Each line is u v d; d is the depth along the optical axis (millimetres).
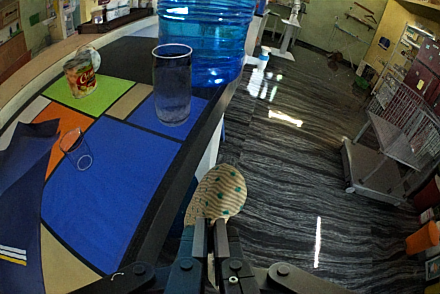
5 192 135
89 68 324
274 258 901
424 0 1076
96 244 168
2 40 1042
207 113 376
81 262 143
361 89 3041
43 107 297
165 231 280
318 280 51
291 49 3622
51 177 203
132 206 219
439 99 813
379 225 1099
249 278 55
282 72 2575
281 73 2540
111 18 572
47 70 351
